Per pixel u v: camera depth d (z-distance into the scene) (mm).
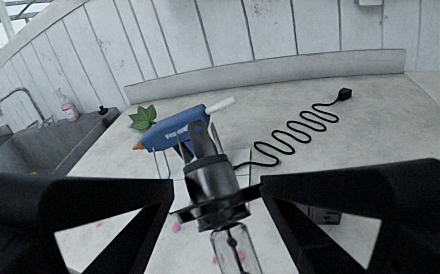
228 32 636
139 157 524
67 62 795
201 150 92
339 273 51
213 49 679
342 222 273
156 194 80
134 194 62
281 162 400
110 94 864
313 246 62
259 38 630
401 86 506
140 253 63
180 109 688
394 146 351
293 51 634
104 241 336
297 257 64
